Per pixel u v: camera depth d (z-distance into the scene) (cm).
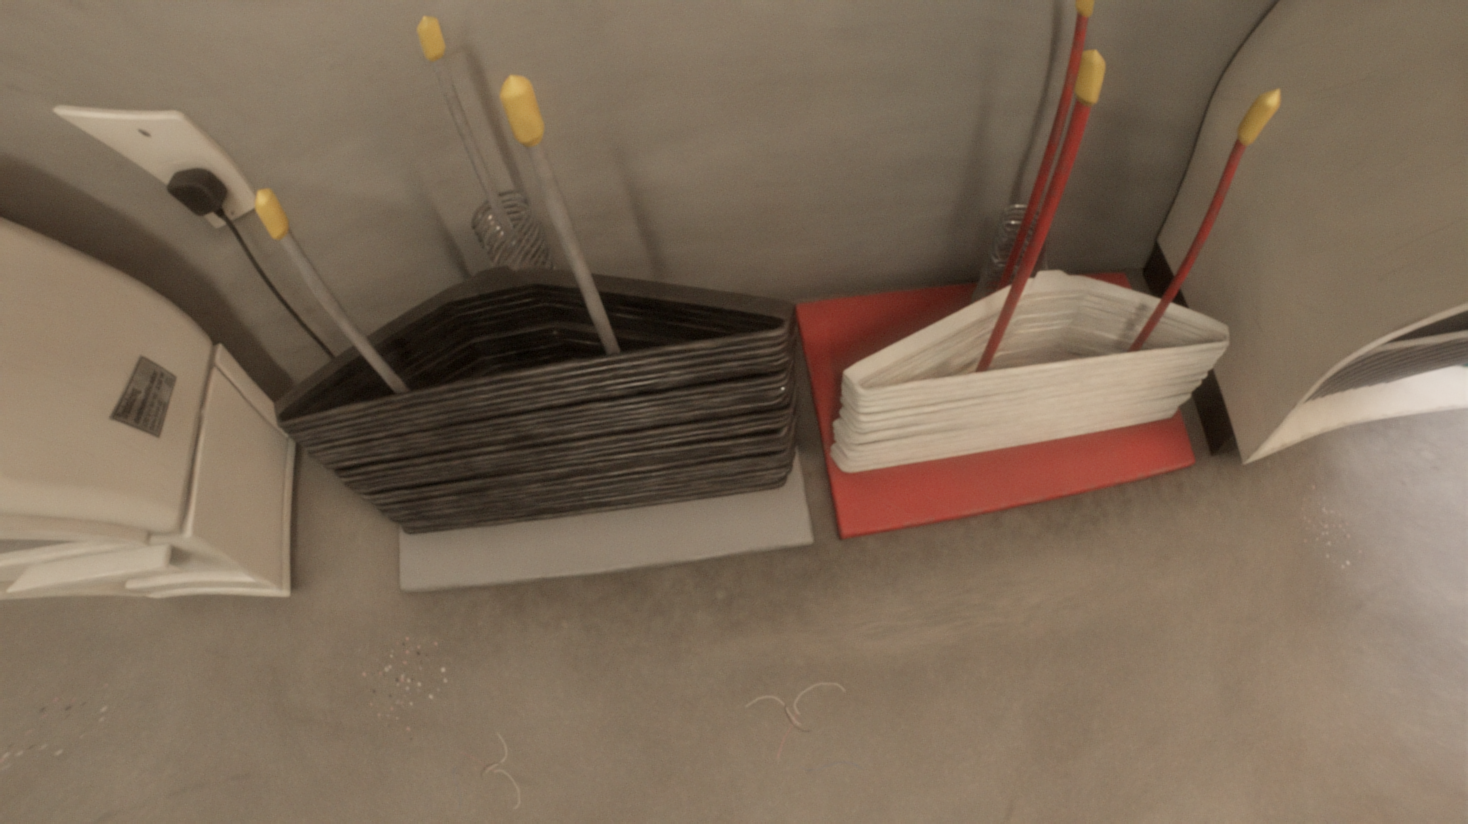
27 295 37.1
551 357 58.6
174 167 39.9
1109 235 76.2
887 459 70.1
